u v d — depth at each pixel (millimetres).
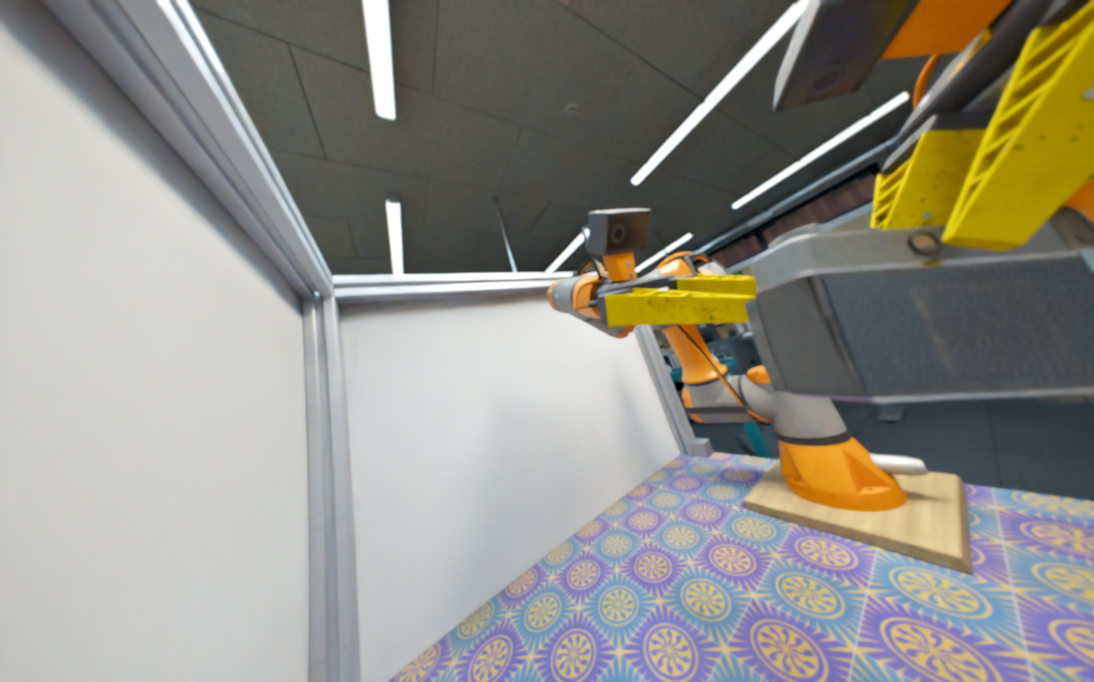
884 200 179
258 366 258
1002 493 375
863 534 346
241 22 1099
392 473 417
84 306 123
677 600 335
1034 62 118
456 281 549
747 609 305
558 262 3932
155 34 143
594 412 644
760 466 574
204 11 1059
